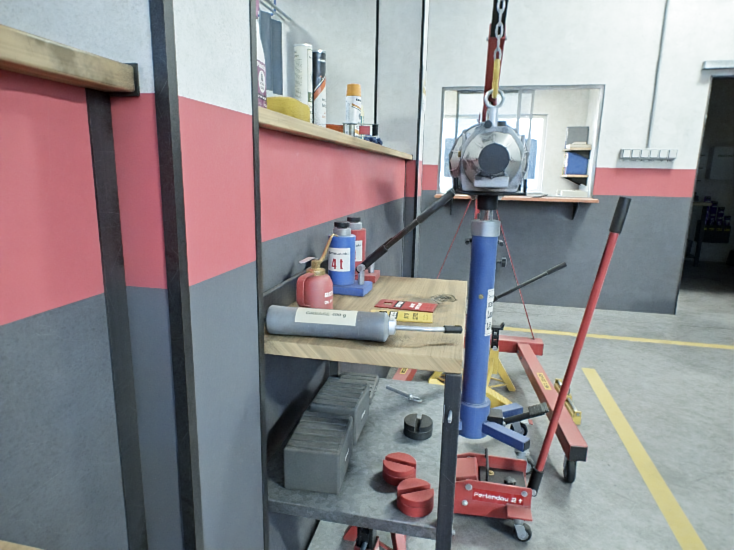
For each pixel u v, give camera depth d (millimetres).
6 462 481
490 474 1773
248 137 775
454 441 861
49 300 519
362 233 1386
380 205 2365
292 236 1217
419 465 1098
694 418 2490
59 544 553
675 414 2528
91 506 598
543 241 4498
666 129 4107
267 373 1116
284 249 1170
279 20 4498
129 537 668
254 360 851
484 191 1814
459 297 1247
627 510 1790
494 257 1966
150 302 630
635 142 4176
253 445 870
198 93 629
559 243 4471
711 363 3240
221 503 764
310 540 1545
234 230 749
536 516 1749
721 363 3244
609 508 1799
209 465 719
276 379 1173
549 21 4136
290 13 4583
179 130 589
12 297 476
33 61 438
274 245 1108
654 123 4117
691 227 7250
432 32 4350
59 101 515
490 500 1664
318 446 986
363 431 1237
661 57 3986
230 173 725
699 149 4080
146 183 597
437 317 1069
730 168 6863
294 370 1295
